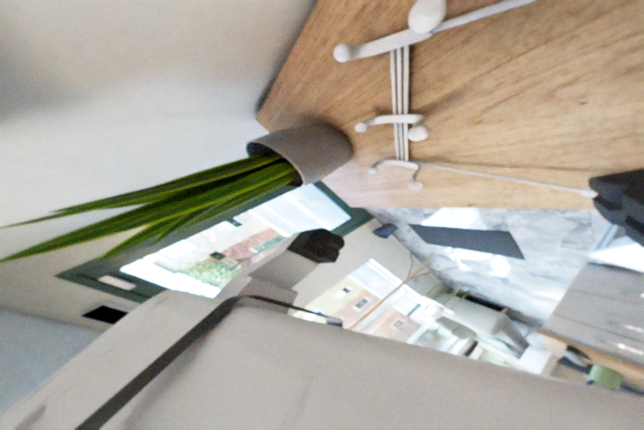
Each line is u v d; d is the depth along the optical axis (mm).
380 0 172
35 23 133
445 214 1504
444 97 212
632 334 796
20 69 158
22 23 130
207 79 266
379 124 288
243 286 62
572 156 198
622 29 125
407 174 351
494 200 299
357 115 295
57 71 171
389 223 2208
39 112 207
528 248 1344
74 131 260
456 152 262
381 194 460
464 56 175
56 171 346
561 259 1269
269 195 1708
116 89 218
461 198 333
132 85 222
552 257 1297
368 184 451
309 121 366
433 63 191
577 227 1005
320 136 321
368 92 253
